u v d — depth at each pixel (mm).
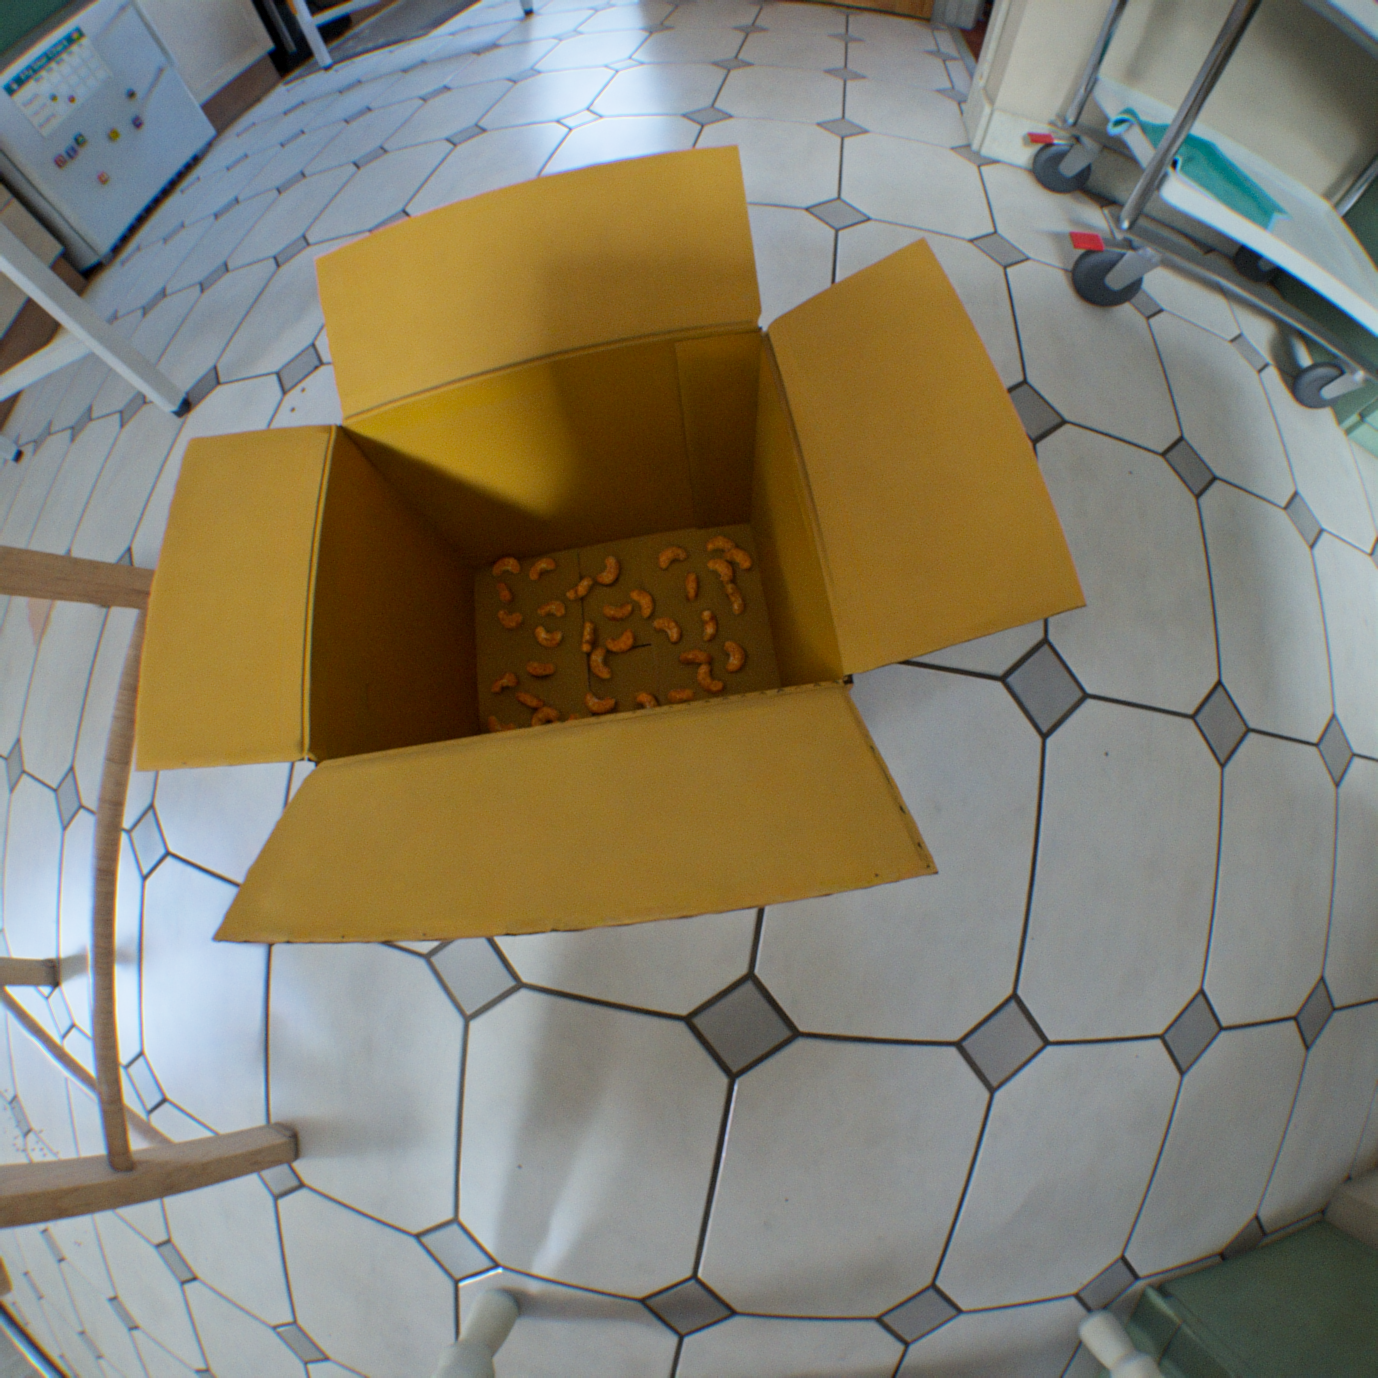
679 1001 424
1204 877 427
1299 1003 392
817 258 567
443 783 209
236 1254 354
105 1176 184
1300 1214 327
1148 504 499
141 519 534
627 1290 368
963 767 454
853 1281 366
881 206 592
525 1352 347
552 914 153
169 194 797
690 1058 415
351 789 212
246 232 667
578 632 473
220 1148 307
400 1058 414
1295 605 476
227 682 222
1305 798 435
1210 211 341
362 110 760
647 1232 382
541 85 713
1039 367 533
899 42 758
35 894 437
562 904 155
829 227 581
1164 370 541
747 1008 422
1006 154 612
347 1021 420
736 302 263
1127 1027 404
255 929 152
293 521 251
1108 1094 392
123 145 544
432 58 816
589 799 192
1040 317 550
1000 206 600
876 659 230
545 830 182
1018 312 551
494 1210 385
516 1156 397
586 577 466
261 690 229
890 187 604
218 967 427
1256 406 533
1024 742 456
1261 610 476
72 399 619
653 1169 395
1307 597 478
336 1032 418
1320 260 363
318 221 645
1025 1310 344
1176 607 477
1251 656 466
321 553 258
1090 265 496
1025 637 473
